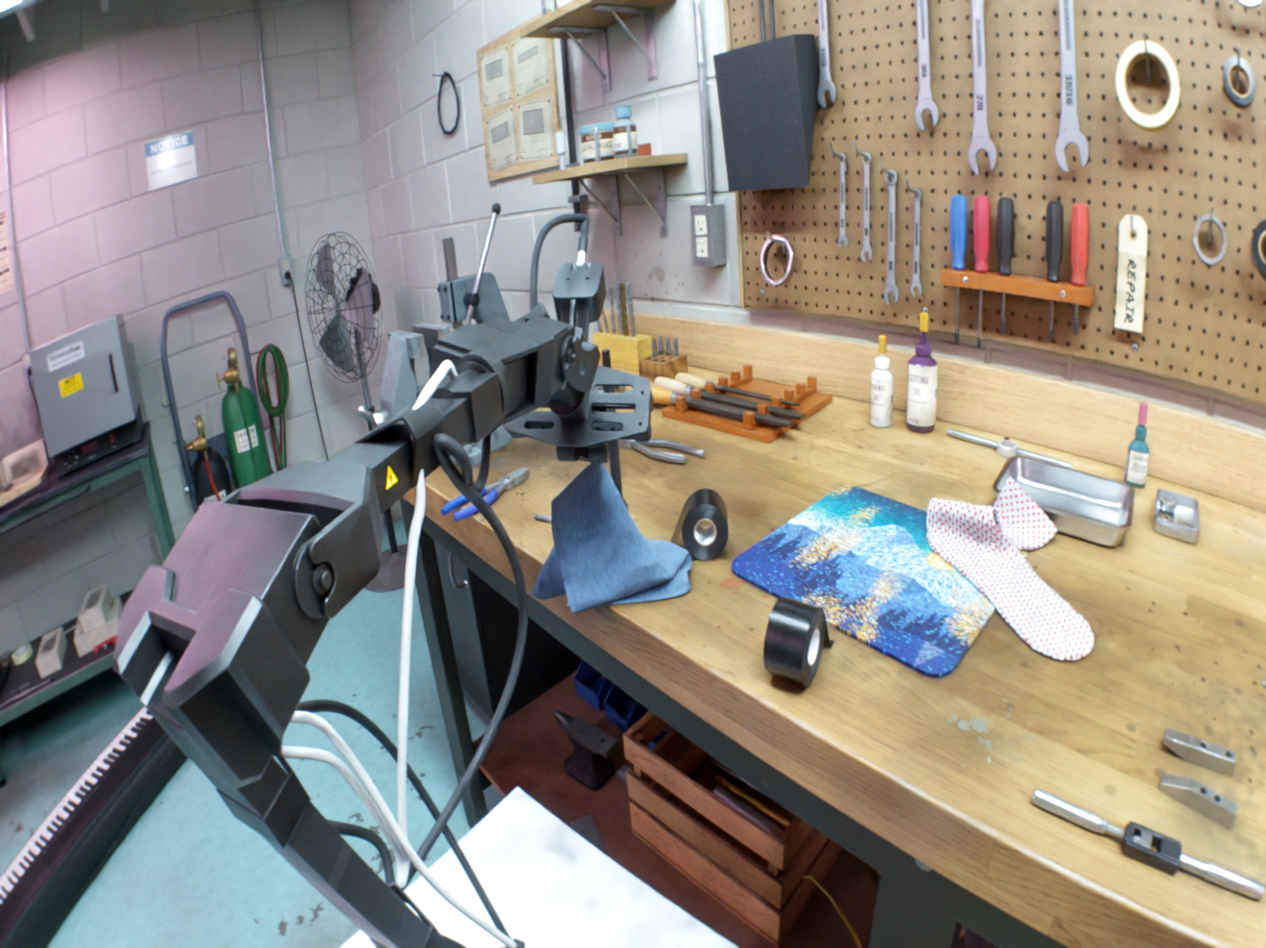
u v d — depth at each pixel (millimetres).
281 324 2870
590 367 554
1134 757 414
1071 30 707
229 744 220
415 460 333
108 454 2076
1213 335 672
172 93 2282
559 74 1693
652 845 1299
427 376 2919
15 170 1808
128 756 1726
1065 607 587
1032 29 776
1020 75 814
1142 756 412
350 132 2929
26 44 1699
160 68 2214
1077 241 785
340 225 2990
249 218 2667
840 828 590
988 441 959
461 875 655
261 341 2813
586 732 1473
